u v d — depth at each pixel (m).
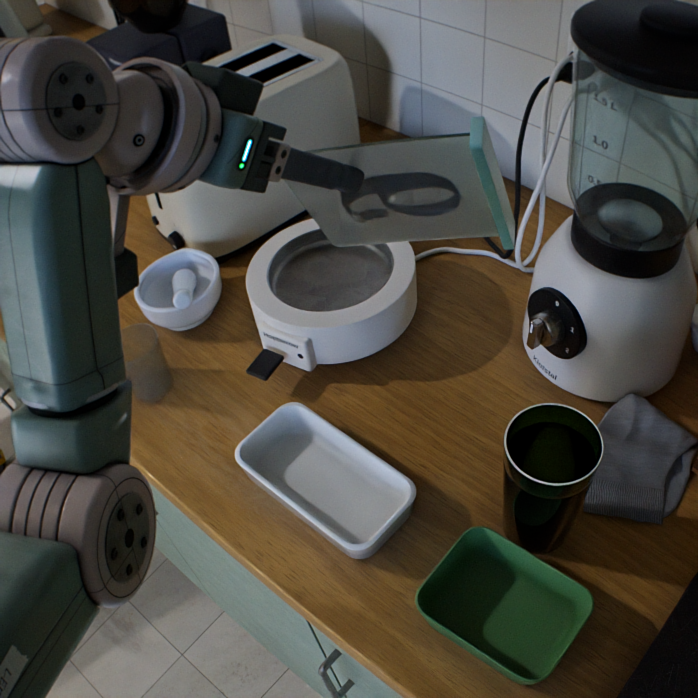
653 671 0.582
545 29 0.707
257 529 0.663
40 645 0.274
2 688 0.246
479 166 0.432
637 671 0.583
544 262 0.669
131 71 0.282
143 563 0.358
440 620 0.619
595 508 0.674
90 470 0.315
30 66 0.223
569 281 0.641
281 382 0.747
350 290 0.745
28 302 0.277
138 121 0.282
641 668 0.584
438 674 0.599
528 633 0.614
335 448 0.694
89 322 0.297
